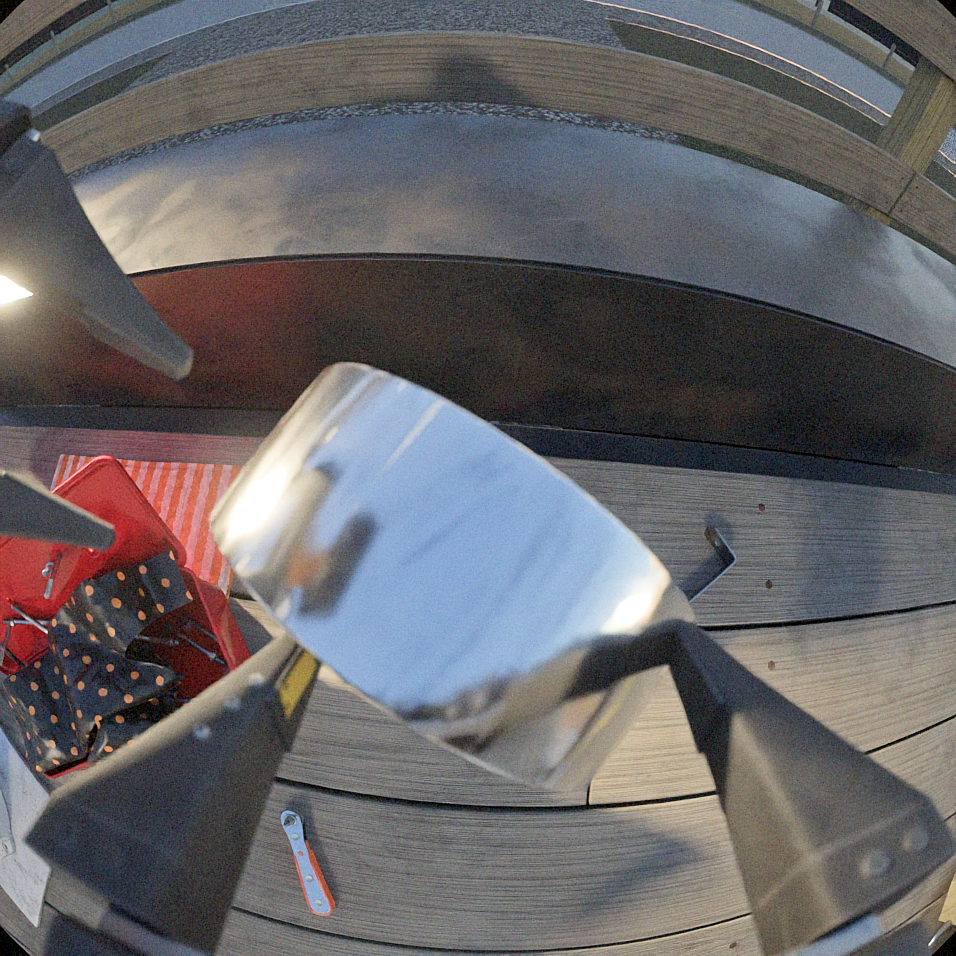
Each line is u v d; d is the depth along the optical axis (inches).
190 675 16.32
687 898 13.37
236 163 16.13
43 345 16.77
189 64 97.91
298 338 17.53
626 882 13.91
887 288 15.17
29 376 19.33
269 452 4.01
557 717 3.16
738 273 14.17
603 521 3.30
